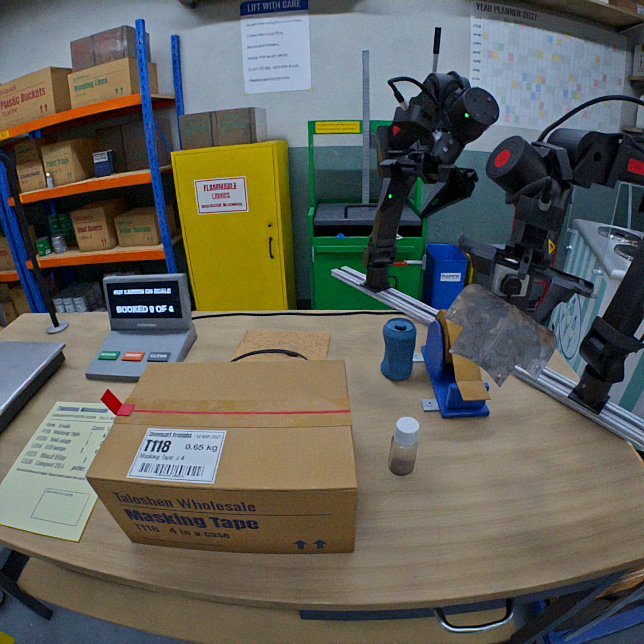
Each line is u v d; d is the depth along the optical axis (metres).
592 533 0.389
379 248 0.934
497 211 2.347
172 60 1.875
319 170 2.269
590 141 0.339
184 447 0.382
